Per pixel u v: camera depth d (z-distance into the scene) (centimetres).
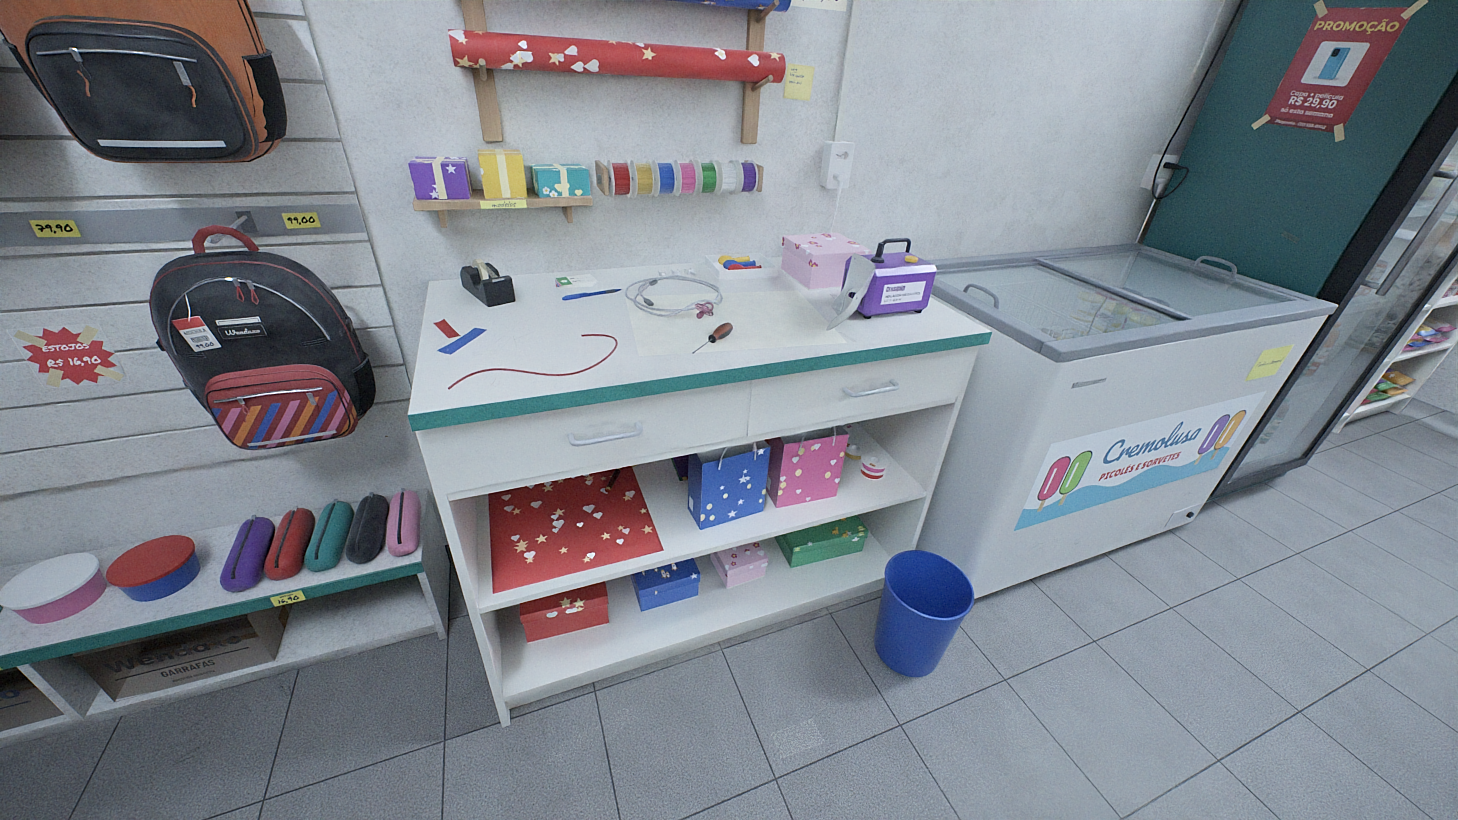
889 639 145.5
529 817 116.4
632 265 146.8
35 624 114.9
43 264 102.4
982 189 177.4
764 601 153.3
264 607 124.5
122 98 80.8
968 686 147.0
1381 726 144.1
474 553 117.6
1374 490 231.1
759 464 129.9
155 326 99.5
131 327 111.9
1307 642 165.0
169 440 124.6
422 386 90.1
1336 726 143.4
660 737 131.5
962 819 120.7
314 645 140.2
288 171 108.9
